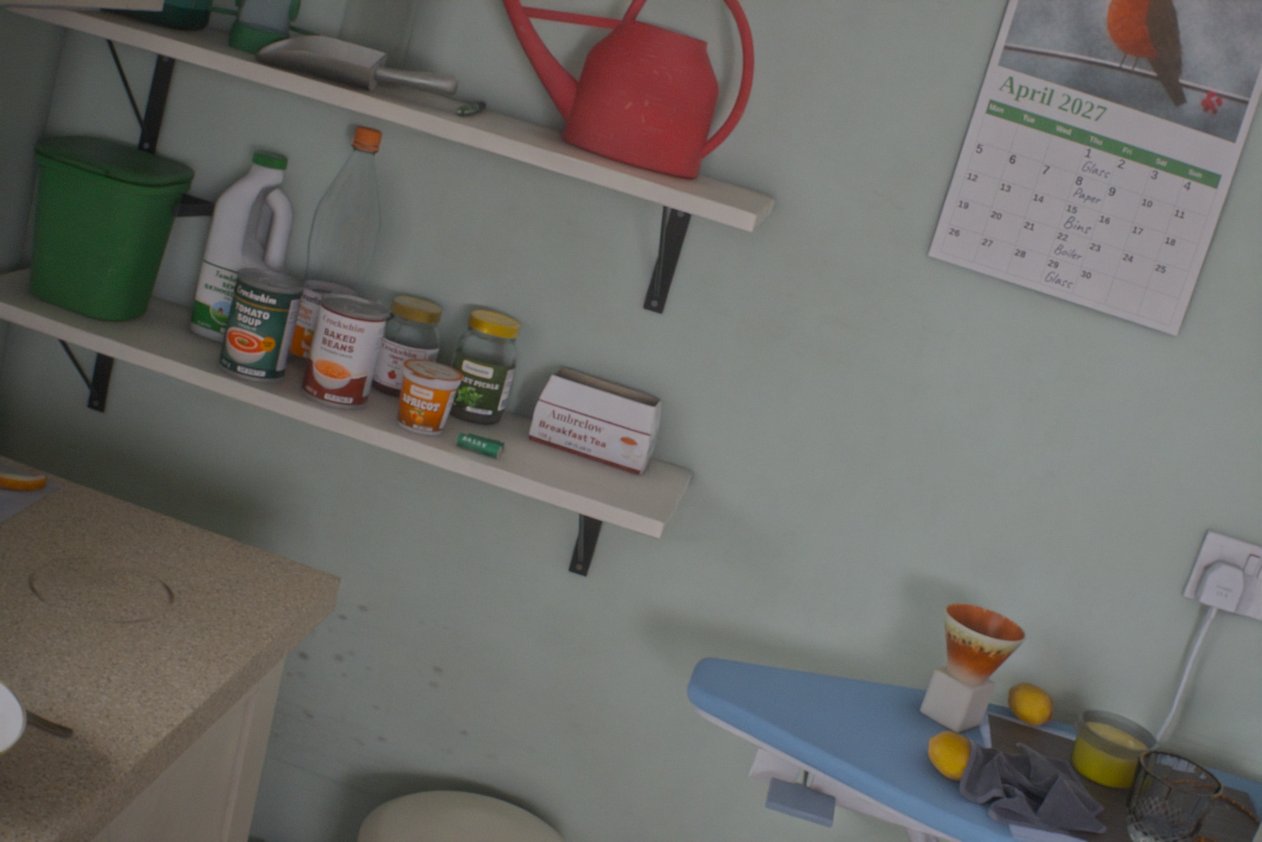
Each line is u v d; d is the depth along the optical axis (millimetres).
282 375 1702
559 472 1689
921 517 1823
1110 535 1801
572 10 1742
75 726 1116
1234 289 1722
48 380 1919
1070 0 1668
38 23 1748
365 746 1976
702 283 1793
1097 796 1615
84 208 1675
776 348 1799
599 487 1680
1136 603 1815
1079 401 1771
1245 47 1656
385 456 1885
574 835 1968
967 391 1784
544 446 1762
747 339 1801
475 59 1767
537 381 1842
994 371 1775
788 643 1876
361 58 1646
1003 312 1759
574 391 1751
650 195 1557
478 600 1912
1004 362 1772
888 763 1556
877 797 1512
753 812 1931
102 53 1817
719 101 1745
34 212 1872
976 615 1725
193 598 1380
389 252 1829
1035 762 1603
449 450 1650
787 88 1733
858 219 1756
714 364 1812
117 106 1830
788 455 1825
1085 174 1707
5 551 1346
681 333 1809
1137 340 1748
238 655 1305
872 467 1817
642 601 1887
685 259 1789
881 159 1738
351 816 2002
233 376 1669
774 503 1840
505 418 1821
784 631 1874
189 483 1926
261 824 2023
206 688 1234
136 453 1926
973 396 1784
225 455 1911
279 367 1689
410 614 1927
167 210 1734
